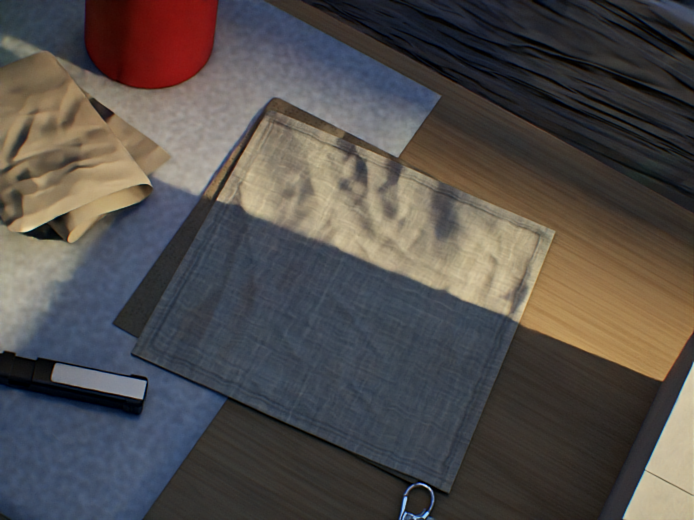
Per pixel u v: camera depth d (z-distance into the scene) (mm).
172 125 902
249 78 928
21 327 820
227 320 837
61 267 842
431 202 898
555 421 837
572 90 1321
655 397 850
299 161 899
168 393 812
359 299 857
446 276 873
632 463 769
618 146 1296
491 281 875
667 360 867
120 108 904
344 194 891
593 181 926
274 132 907
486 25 1345
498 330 859
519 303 870
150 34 874
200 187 883
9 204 830
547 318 870
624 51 1307
